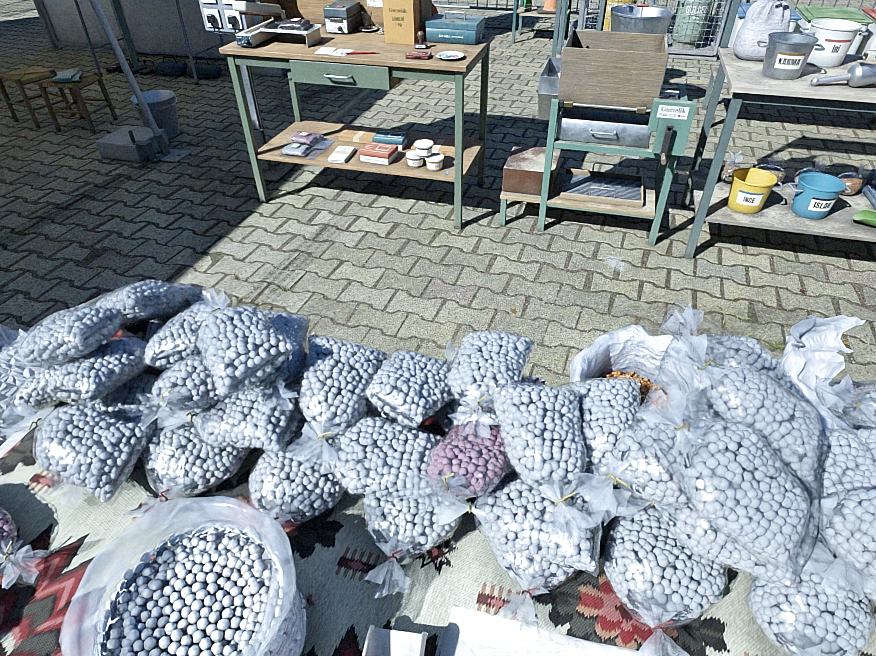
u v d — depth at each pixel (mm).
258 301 2499
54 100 4587
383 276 2639
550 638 707
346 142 3174
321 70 2630
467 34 2688
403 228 2976
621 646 702
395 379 810
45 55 5634
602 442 725
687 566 698
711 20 5739
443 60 2513
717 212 2640
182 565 650
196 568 650
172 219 3067
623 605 741
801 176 2602
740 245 2830
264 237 2915
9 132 4050
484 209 3133
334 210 3132
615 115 2850
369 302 2487
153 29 5439
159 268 2702
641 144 2581
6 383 1060
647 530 729
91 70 5222
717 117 4207
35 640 711
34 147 3837
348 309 2448
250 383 786
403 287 2570
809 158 3634
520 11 5839
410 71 2542
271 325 884
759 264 2699
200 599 625
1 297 2528
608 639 709
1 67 5313
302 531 824
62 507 857
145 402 921
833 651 658
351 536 818
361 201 3213
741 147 3783
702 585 695
